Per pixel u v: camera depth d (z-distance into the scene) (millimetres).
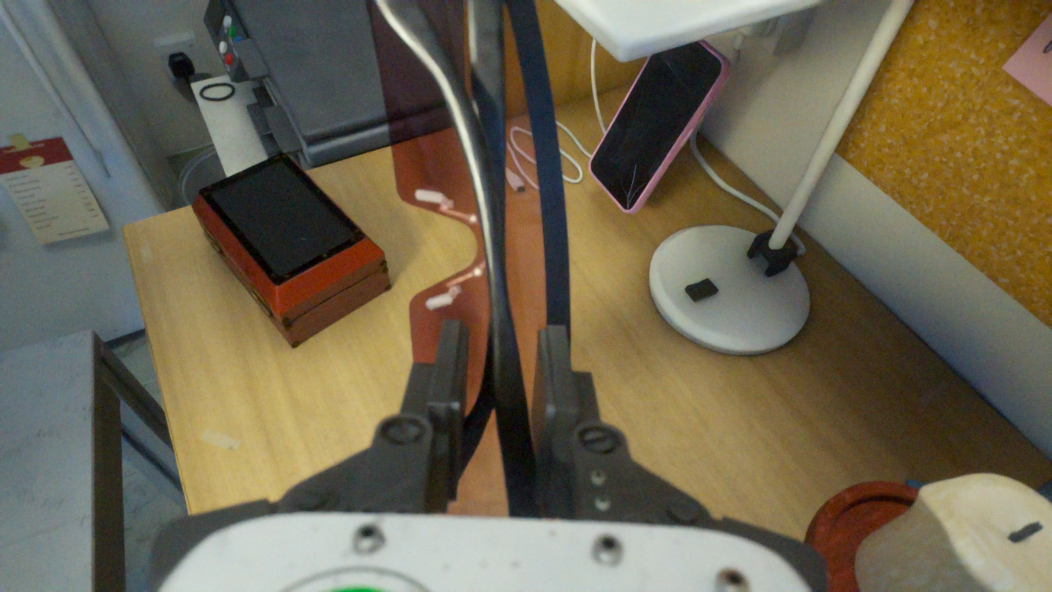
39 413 480
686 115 523
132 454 616
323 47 753
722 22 276
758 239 574
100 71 1075
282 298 491
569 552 97
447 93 136
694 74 514
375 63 739
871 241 590
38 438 468
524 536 100
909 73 483
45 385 494
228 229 519
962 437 515
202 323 543
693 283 572
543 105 175
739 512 468
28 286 1139
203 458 472
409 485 118
